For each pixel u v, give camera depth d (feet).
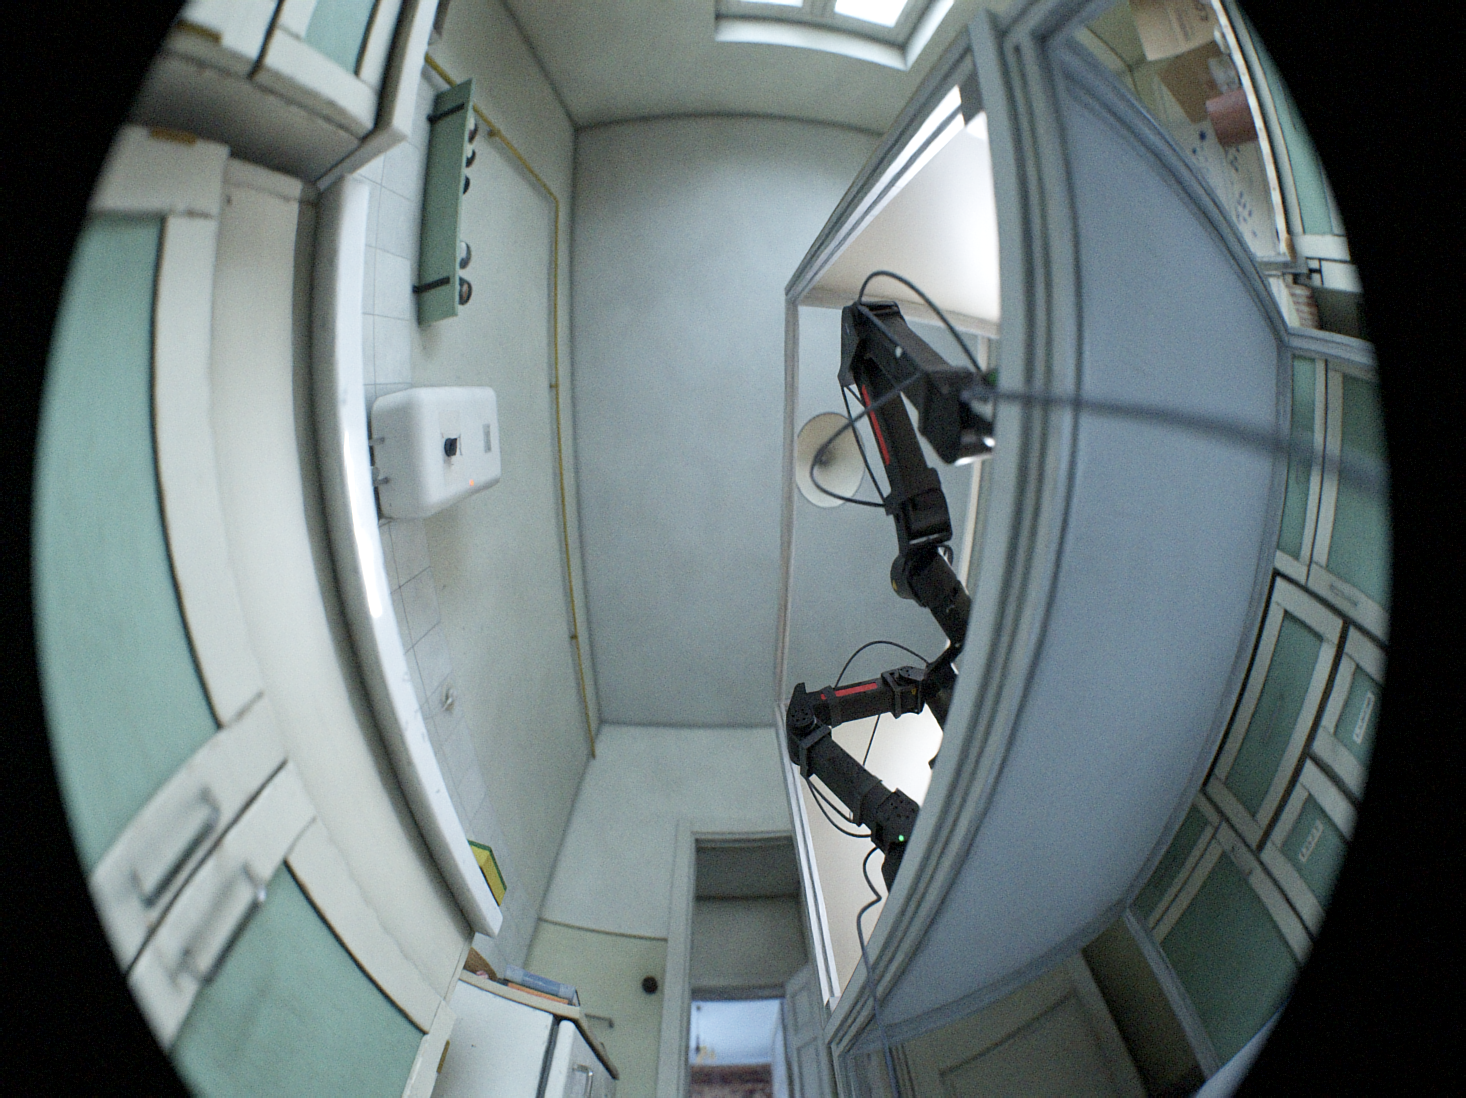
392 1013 0.651
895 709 2.364
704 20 3.595
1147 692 0.936
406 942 0.887
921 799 3.315
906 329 1.497
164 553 0.254
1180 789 1.212
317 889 0.547
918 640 8.536
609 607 8.367
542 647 6.013
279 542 0.644
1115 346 0.646
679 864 5.903
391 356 2.535
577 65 4.207
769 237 6.526
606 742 8.540
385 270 2.267
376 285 2.200
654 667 8.715
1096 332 0.644
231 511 0.475
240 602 0.501
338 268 0.665
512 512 5.065
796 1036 6.674
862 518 7.837
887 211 1.794
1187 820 1.366
